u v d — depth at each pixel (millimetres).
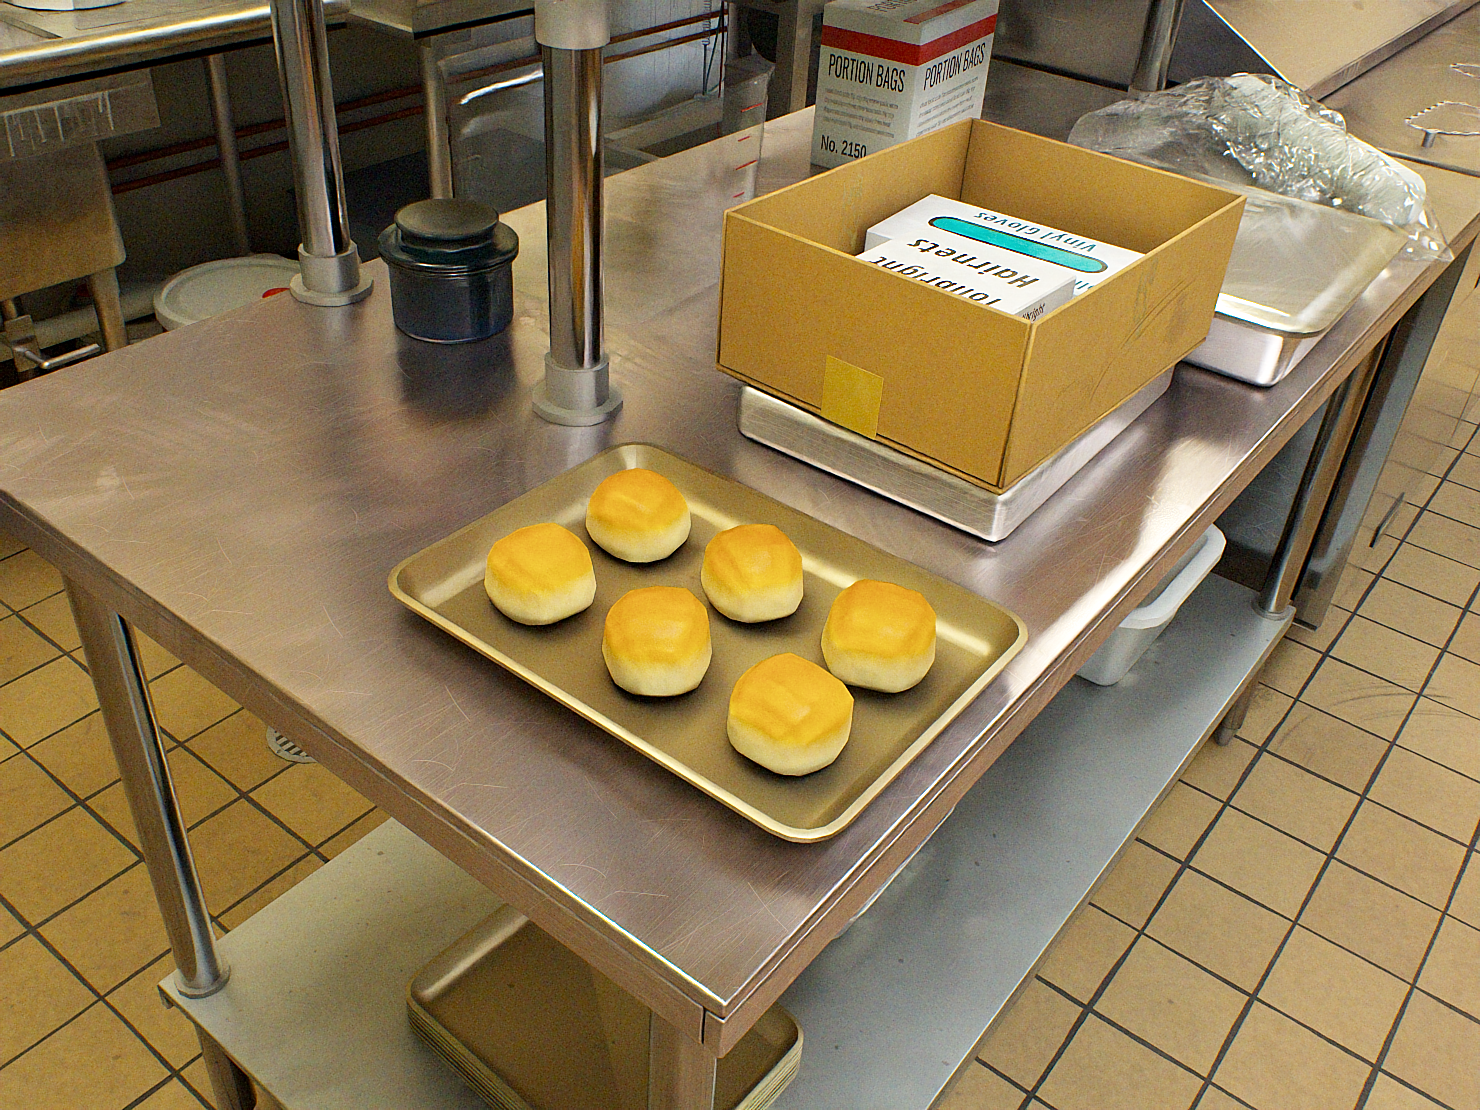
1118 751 1700
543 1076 1230
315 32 1038
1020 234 1062
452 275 1059
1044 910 1481
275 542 861
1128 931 1803
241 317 1123
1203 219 962
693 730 737
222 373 1041
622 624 740
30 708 2037
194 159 2849
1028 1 1893
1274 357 1090
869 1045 1327
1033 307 900
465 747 717
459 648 784
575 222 927
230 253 3011
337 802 1914
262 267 2538
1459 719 2205
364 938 1399
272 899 1766
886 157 1052
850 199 1035
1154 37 1666
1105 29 1842
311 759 1978
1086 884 1515
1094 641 868
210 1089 1539
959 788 752
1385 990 1747
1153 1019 1690
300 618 799
